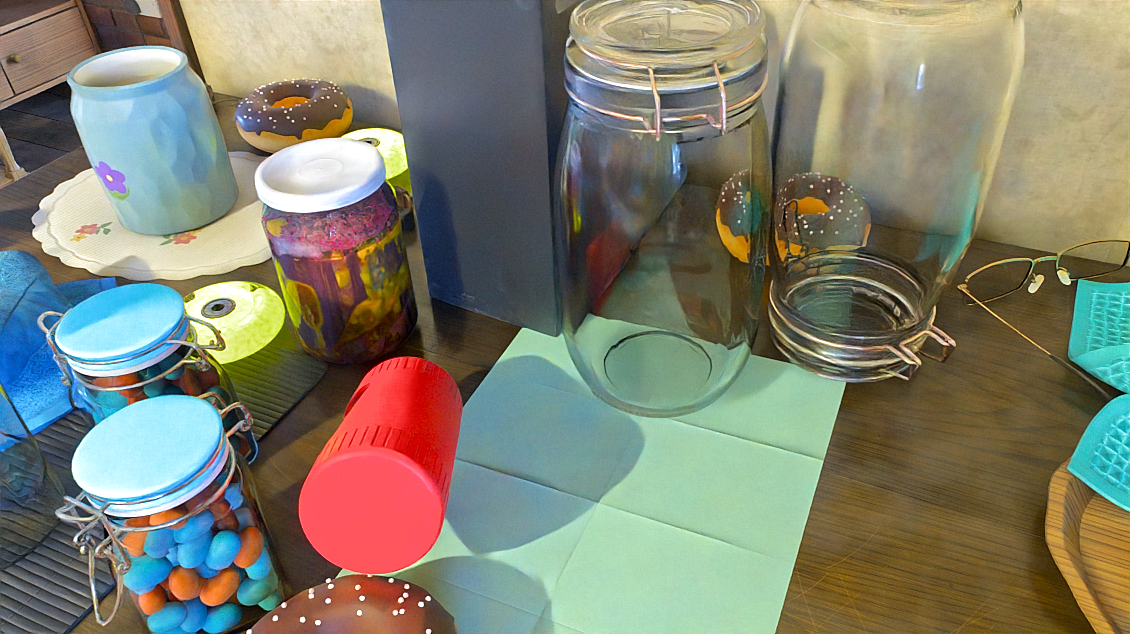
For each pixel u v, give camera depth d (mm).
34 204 765
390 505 391
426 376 474
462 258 590
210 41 940
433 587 441
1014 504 466
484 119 512
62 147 2935
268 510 486
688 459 500
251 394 557
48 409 546
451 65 502
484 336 595
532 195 527
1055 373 541
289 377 568
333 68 885
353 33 847
